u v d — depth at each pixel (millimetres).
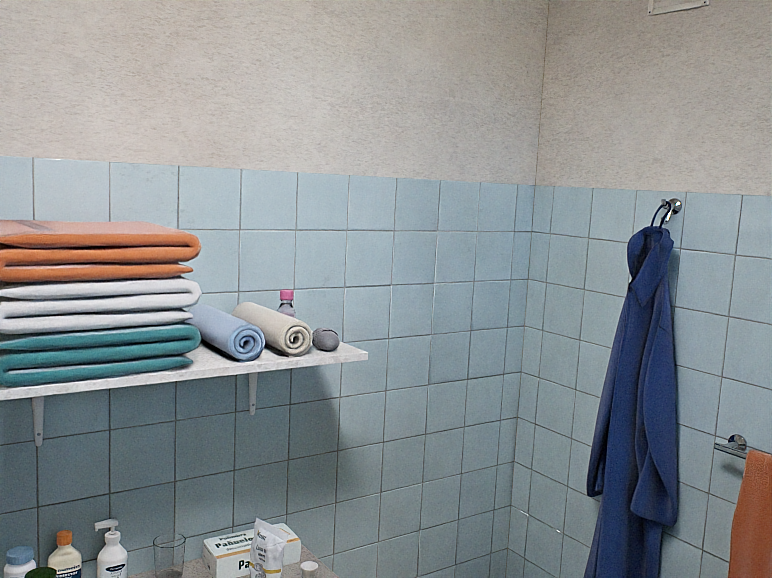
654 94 2009
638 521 2037
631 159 2077
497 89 2235
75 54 1568
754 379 1808
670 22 1962
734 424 1854
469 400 2345
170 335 1451
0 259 1262
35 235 1290
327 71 1906
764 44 1760
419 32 2049
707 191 1892
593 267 2197
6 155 1521
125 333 1398
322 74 1900
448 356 2270
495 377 2395
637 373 1955
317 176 1931
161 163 1701
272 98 1831
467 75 2164
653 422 1898
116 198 1654
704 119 1892
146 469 1780
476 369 2343
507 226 2334
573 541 2299
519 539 2493
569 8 2238
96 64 1594
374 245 2061
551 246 2329
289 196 1893
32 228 1338
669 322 1910
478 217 2262
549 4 2302
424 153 2116
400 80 2035
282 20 1818
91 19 1576
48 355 1329
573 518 2295
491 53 2203
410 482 2254
